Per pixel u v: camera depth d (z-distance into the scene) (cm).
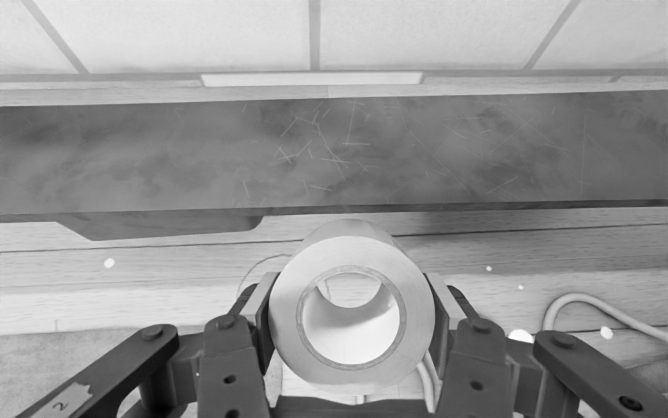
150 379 8.3
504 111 21.6
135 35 31.1
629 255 29.2
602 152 20.7
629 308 27.2
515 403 8.4
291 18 30.6
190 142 19.5
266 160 19.2
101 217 18.1
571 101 22.3
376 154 19.8
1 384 22.7
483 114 21.4
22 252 26.7
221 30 31.2
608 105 22.3
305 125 20.4
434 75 38.0
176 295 25.9
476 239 29.1
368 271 10.4
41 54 32.3
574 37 34.5
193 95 34.1
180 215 18.4
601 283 28.0
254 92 34.7
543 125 21.3
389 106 21.3
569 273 28.2
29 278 25.9
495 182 19.4
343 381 10.9
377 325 12.8
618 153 20.7
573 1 30.9
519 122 21.3
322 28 31.8
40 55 32.3
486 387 6.0
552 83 37.4
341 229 11.8
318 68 36.1
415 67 36.8
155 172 18.6
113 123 19.8
